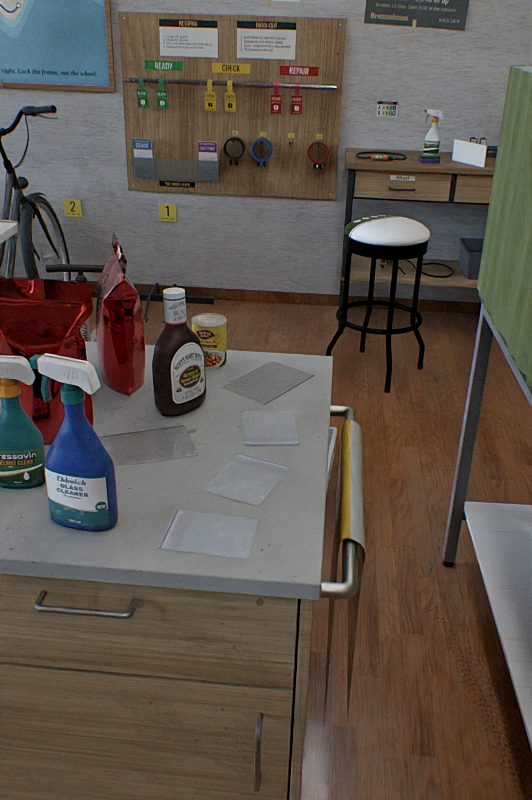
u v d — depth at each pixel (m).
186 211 4.471
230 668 1.227
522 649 1.890
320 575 1.113
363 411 3.458
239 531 1.199
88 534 1.183
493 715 1.999
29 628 1.228
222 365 1.726
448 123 4.131
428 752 1.895
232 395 1.607
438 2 3.883
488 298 1.987
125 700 1.281
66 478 1.149
